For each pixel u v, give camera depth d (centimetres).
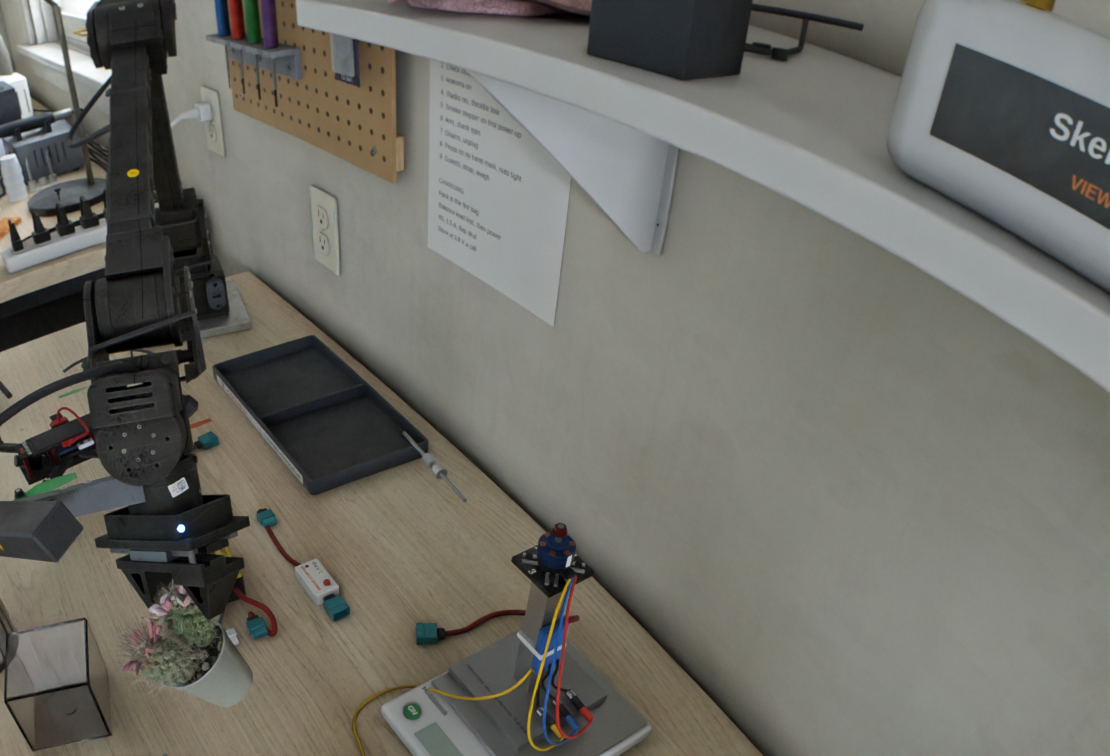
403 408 103.4
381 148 80.2
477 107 67.0
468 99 67.4
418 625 79.8
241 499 93.8
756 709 70.9
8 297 130.7
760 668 68.4
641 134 49.5
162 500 60.2
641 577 79.0
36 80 214.5
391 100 74.3
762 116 24.1
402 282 94.0
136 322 55.0
